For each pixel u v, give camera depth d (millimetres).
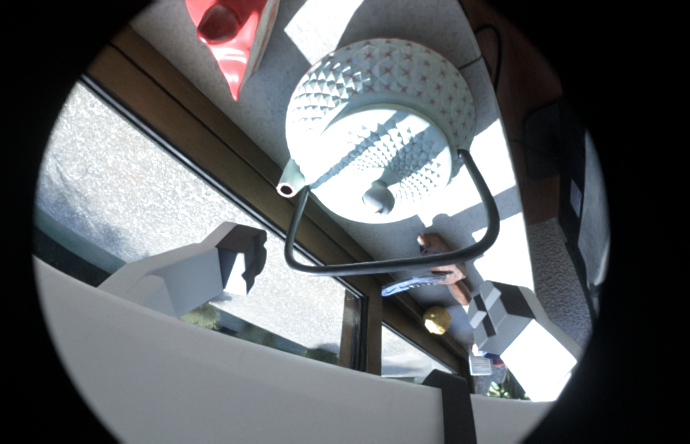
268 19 173
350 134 174
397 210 226
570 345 54
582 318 720
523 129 510
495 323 68
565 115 350
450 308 604
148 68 212
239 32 155
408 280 443
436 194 207
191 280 70
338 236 394
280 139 297
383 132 168
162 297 57
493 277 470
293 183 241
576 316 740
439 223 373
